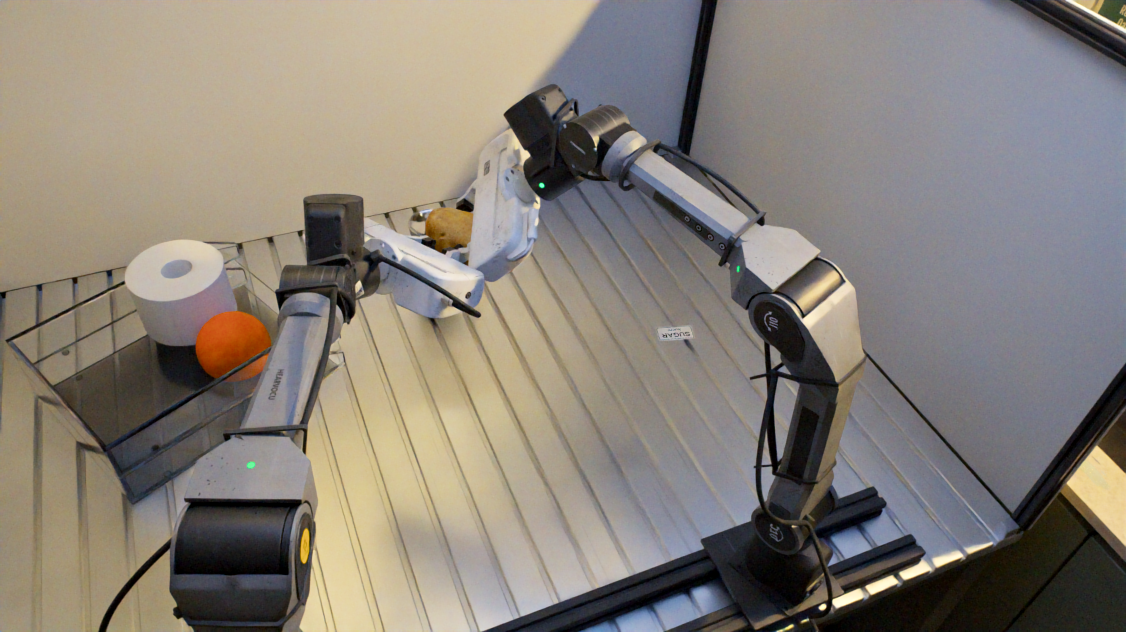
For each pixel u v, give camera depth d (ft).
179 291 3.918
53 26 3.838
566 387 4.284
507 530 3.694
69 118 4.126
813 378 2.664
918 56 3.735
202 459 2.038
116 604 2.155
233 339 3.857
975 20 3.421
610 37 5.008
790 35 4.505
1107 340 3.220
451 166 5.176
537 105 3.056
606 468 3.946
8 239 4.408
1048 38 3.149
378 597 3.452
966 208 3.689
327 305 2.511
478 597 3.470
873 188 4.196
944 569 3.717
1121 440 4.949
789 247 2.694
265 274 4.776
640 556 3.633
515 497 3.814
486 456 3.964
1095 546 3.847
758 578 3.418
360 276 2.874
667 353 4.480
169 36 4.054
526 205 3.308
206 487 1.980
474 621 3.432
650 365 4.415
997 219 3.552
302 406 2.215
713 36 5.180
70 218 4.461
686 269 4.963
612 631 3.396
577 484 3.877
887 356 4.400
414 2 4.407
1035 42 3.201
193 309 3.957
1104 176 3.075
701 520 3.772
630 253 5.043
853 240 4.428
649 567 3.598
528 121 3.113
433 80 4.745
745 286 2.651
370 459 3.972
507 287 4.787
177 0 3.963
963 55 3.514
